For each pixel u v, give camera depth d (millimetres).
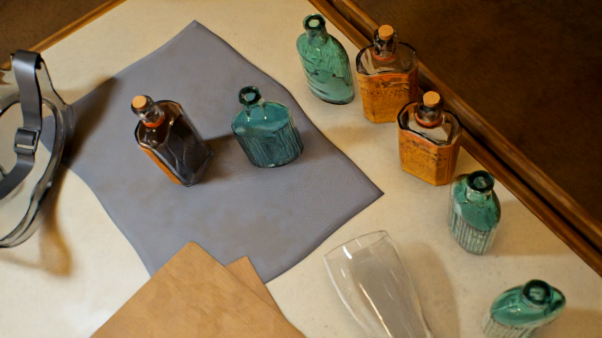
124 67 1004
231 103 944
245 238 854
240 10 1014
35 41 2044
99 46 1029
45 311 858
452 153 754
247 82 954
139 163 927
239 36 994
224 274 835
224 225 866
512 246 796
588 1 1787
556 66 1721
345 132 897
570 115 1658
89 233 895
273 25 992
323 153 886
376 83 792
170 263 853
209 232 866
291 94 936
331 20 979
